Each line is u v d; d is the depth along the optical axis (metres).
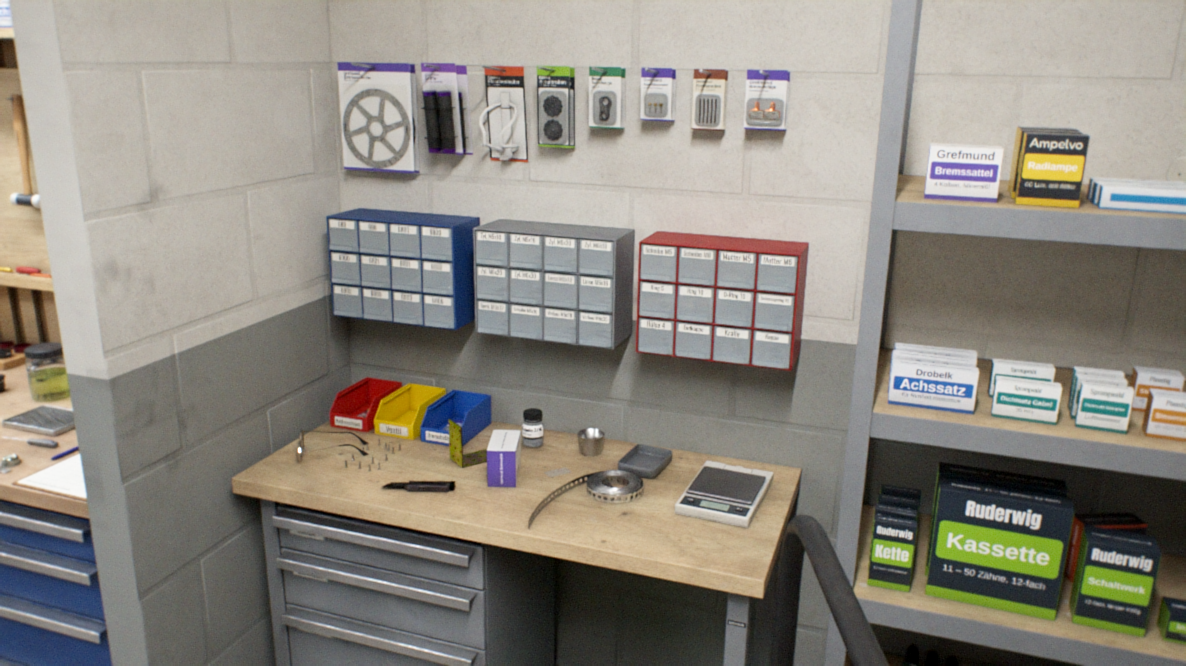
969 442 1.541
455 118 2.065
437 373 2.337
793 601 1.172
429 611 1.957
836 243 1.919
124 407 1.727
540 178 2.102
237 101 1.920
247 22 1.921
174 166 1.778
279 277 2.110
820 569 0.971
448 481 1.952
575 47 1.994
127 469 1.751
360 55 2.171
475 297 2.081
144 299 1.744
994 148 1.461
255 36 1.948
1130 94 1.674
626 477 1.969
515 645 2.097
